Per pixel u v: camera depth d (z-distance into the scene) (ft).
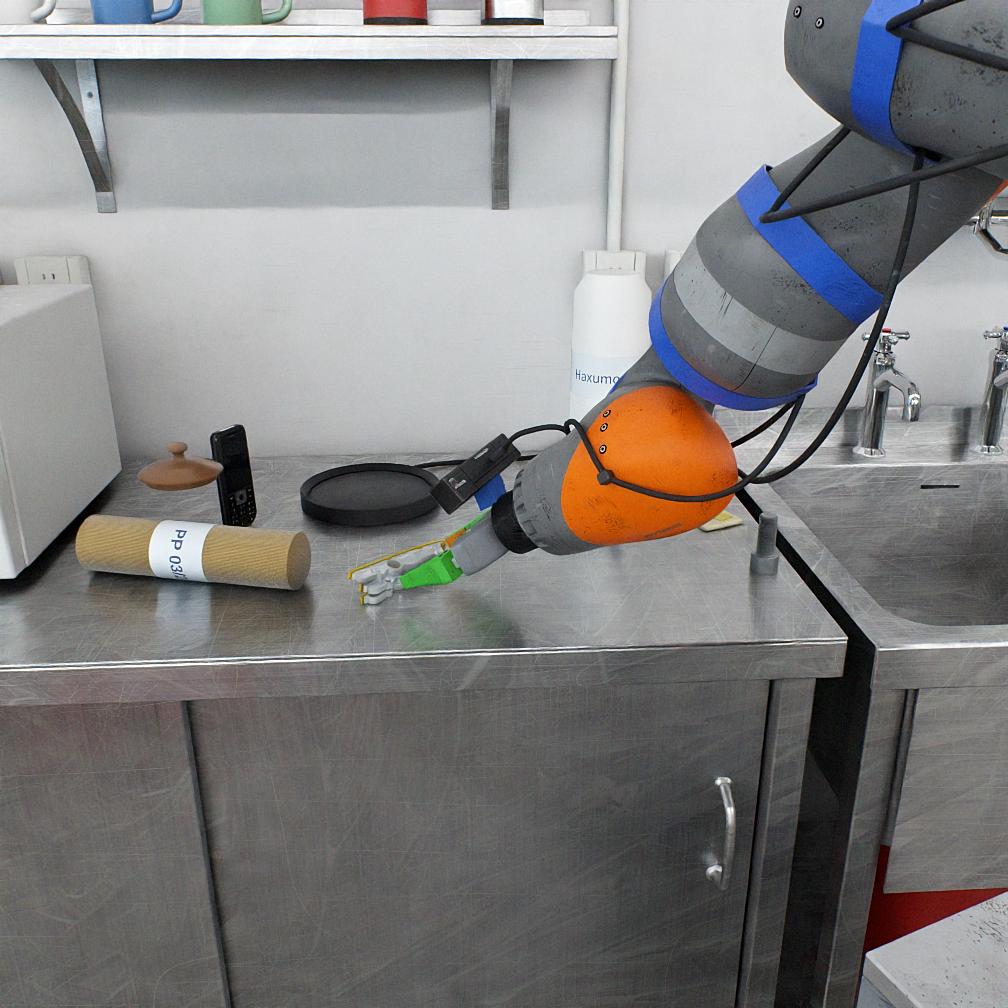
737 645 3.002
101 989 3.499
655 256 4.553
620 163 4.328
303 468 4.551
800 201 2.101
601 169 4.396
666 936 3.666
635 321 3.664
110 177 4.274
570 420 2.806
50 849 3.263
